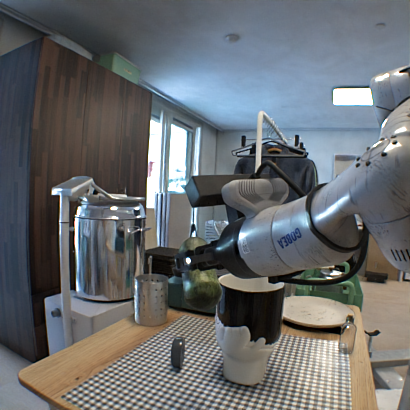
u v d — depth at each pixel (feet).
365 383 1.810
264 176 1.336
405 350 5.281
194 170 16.559
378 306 9.692
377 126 14.645
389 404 2.016
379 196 0.597
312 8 5.605
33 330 5.183
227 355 1.891
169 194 11.966
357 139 15.505
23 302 5.255
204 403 1.629
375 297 10.683
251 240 1.007
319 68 8.595
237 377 1.843
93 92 6.402
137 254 4.844
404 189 0.564
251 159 5.871
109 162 7.129
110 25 6.547
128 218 4.636
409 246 0.614
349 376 1.910
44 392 1.533
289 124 15.953
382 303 9.983
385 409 1.961
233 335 1.784
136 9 5.917
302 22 6.193
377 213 0.621
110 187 7.225
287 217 0.895
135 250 4.796
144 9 5.929
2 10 5.197
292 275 1.075
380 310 9.300
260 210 1.075
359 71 8.444
